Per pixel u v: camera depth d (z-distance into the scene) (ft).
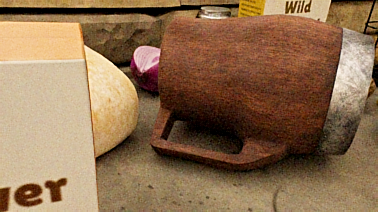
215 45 0.927
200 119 1.019
